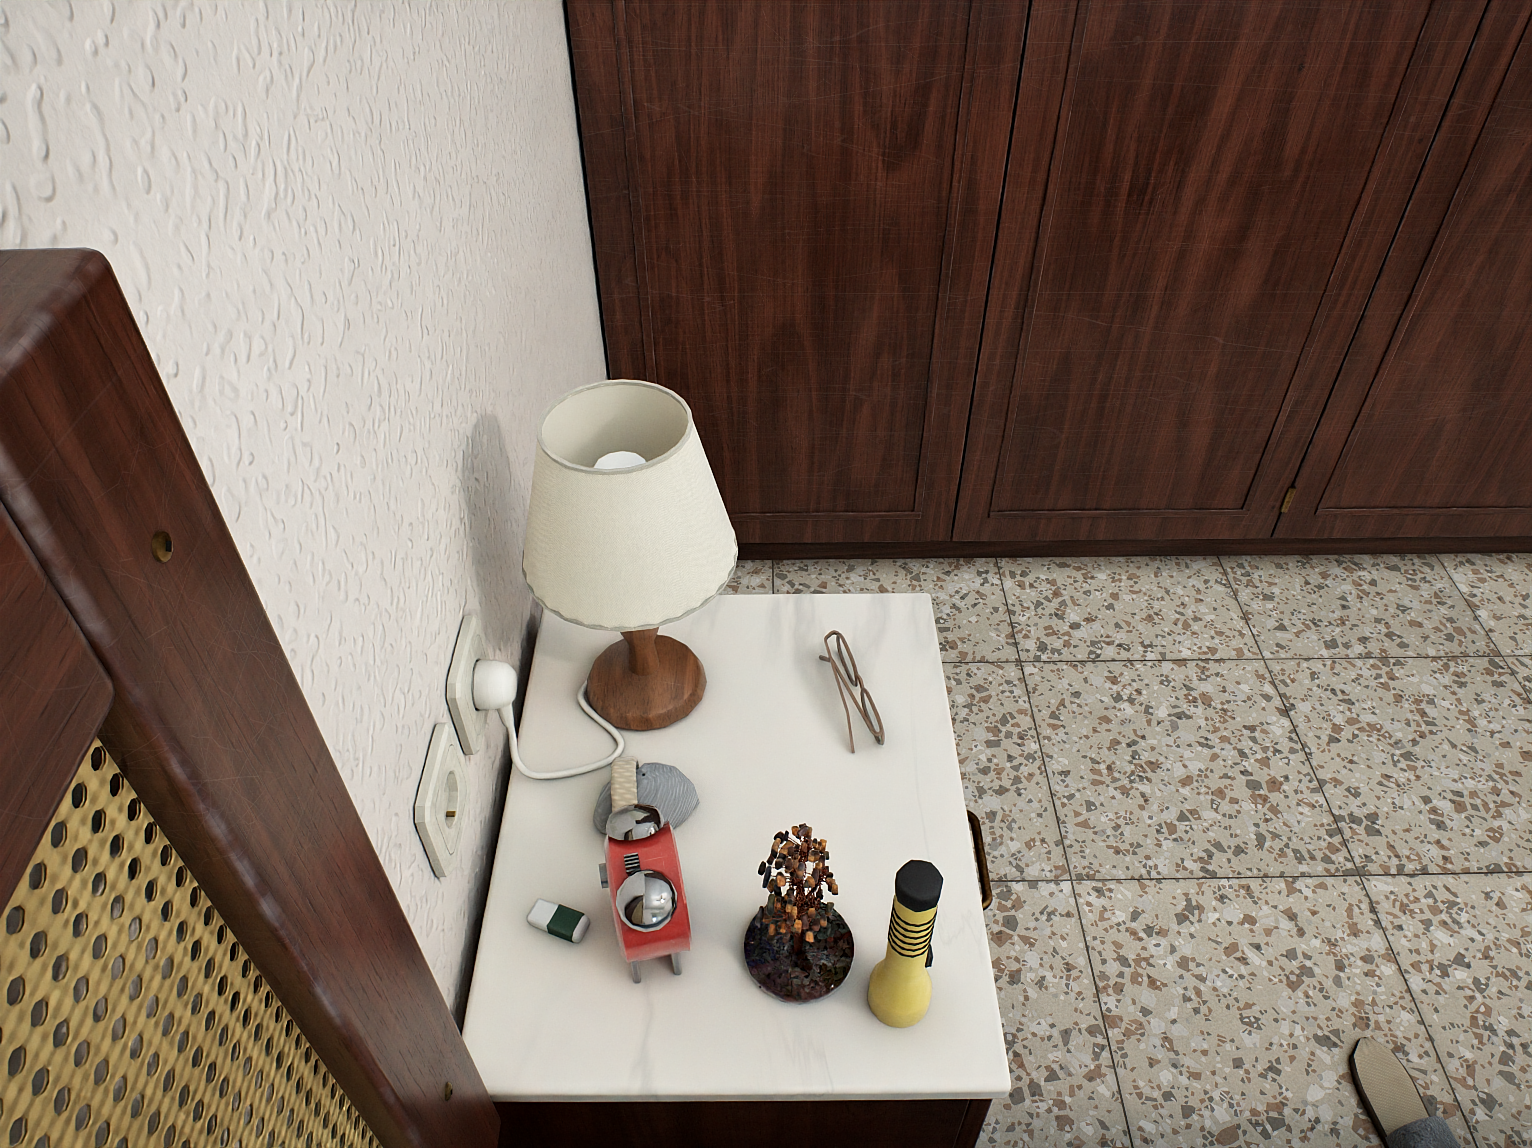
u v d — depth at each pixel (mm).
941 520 1834
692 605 830
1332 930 1432
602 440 883
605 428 872
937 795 905
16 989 328
